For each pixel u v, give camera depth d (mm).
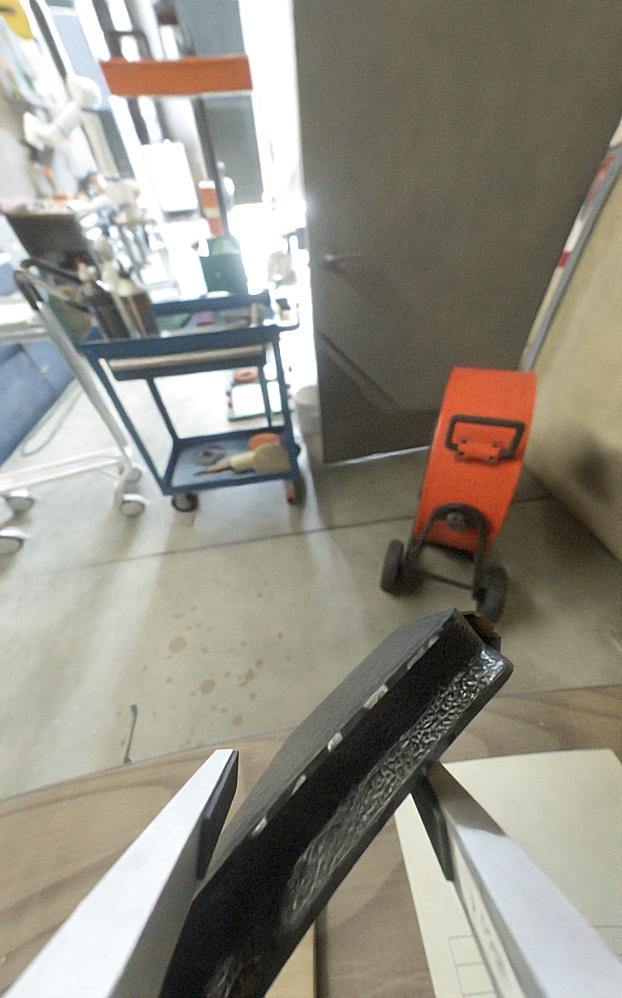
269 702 1167
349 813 100
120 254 4901
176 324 1419
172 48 8547
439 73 1120
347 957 289
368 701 104
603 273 1367
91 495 1993
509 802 335
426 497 1089
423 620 159
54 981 62
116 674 1277
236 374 2003
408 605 1368
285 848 99
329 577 1484
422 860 314
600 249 1374
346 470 1980
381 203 1269
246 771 360
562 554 1487
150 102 8623
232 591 1473
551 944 66
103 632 1395
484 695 102
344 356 1605
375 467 1979
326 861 96
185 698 1199
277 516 1764
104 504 1931
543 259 1486
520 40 1121
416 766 98
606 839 321
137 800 355
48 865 337
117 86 1259
